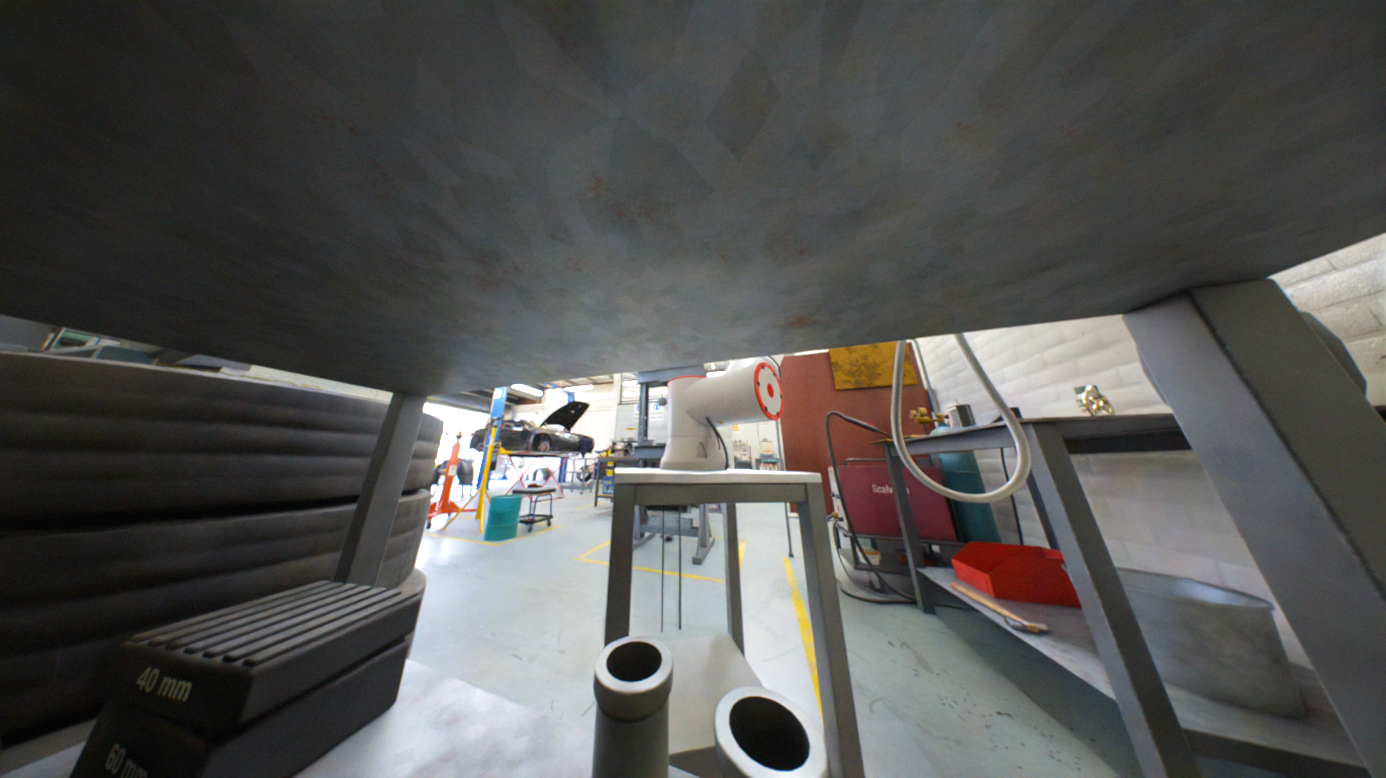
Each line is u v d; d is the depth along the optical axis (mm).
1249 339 154
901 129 91
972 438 926
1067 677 910
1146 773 545
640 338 243
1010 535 1566
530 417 12486
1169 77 78
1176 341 173
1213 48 73
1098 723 746
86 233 136
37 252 149
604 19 69
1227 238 132
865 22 69
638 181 108
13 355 290
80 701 276
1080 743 691
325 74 79
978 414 1716
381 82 81
